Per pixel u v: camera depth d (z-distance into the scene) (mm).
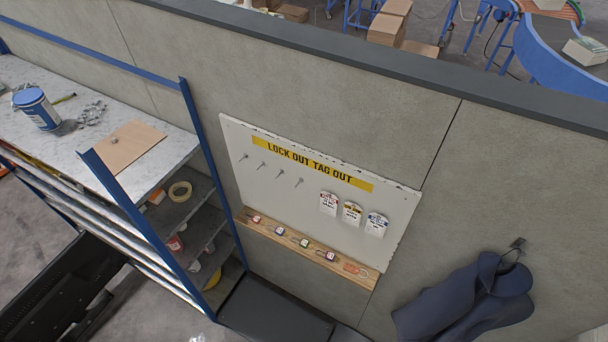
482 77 763
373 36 3430
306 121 1062
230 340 2312
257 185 1499
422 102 802
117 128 1511
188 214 1581
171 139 1464
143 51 1251
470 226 1019
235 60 1031
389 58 817
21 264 2684
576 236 850
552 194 800
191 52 1112
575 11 3701
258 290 2469
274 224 1646
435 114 808
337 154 1099
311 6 5768
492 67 4516
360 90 870
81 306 2311
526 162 775
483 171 853
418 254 1271
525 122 711
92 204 1620
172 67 1228
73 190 1676
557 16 3644
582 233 834
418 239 1203
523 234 934
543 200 824
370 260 1454
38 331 2086
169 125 1524
